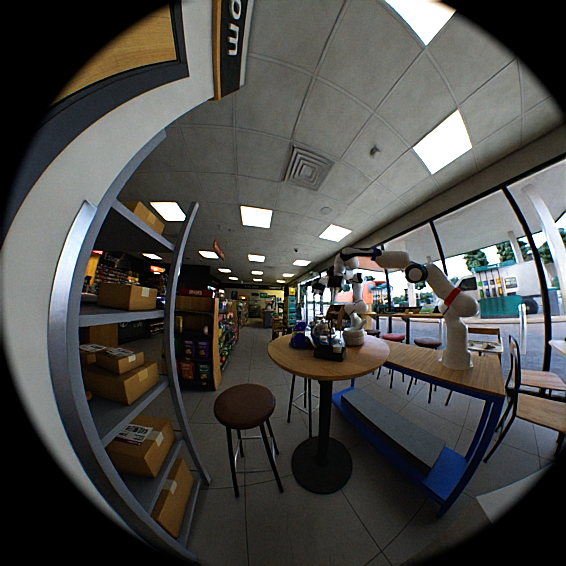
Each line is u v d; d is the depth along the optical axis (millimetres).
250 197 1623
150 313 301
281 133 782
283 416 919
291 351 530
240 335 4010
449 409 541
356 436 630
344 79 322
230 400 441
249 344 3197
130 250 339
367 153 937
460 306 356
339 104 513
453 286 404
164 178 898
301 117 641
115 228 180
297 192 1600
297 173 1268
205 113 451
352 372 327
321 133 788
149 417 204
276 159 1069
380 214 1956
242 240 2976
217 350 1446
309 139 854
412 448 301
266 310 5704
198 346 1219
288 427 780
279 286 10508
